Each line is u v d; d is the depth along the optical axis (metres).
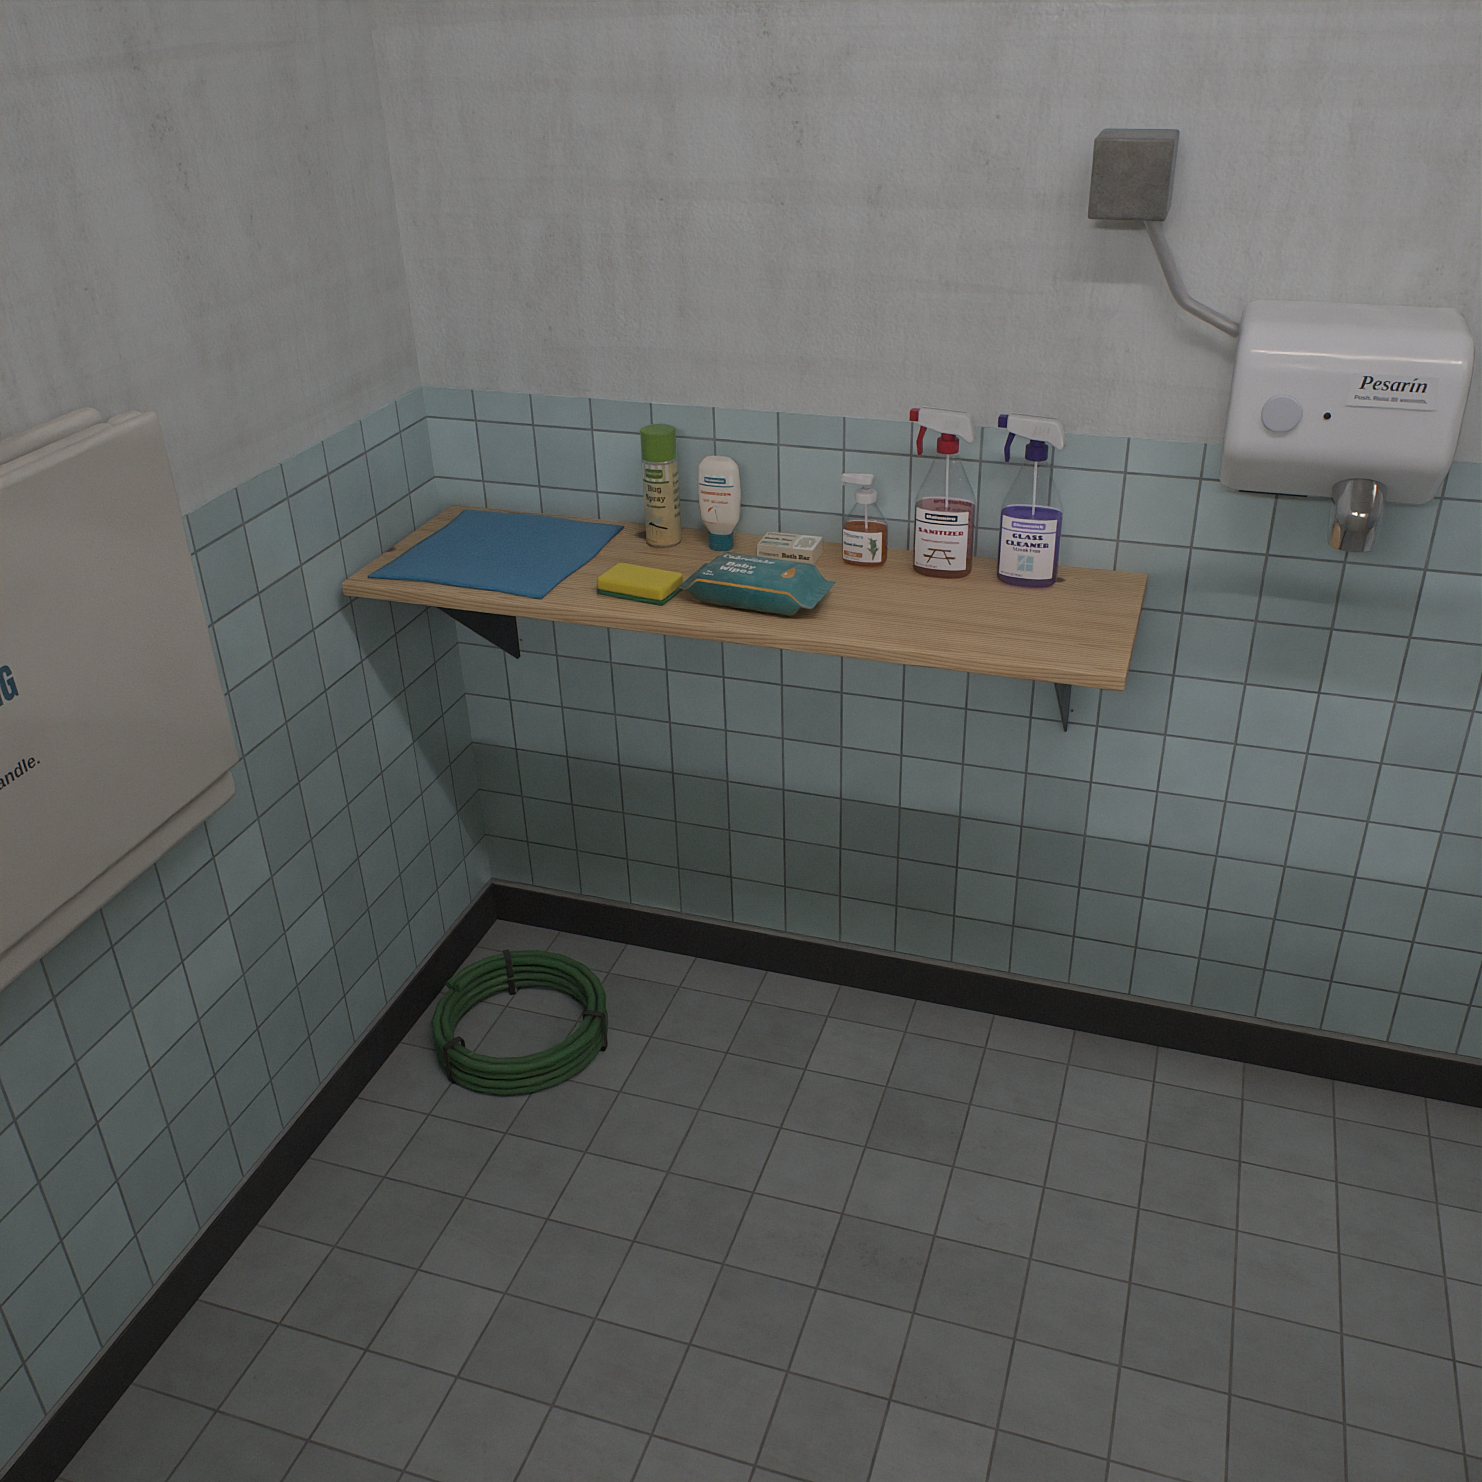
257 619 2.081
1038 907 2.534
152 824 1.761
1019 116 1.927
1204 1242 2.211
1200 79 1.838
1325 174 1.845
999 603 2.095
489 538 2.362
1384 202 1.839
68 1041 1.829
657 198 2.139
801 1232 2.248
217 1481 1.911
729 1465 1.912
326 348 2.157
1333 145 1.826
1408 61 1.757
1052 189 1.958
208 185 1.865
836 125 2.008
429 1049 2.640
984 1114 2.460
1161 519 2.127
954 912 2.598
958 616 2.060
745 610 2.097
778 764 2.564
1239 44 1.805
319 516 2.192
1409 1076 2.455
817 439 2.240
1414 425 1.773
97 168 1.683
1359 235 1.866
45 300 1.636
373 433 2.301
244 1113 2.218
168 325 1.830
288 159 2.012
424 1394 2.016
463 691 2.708
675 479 2.272
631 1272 2.190
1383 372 1.760
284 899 2.242
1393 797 2.222
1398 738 2.173
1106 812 2.397
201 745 1.829
